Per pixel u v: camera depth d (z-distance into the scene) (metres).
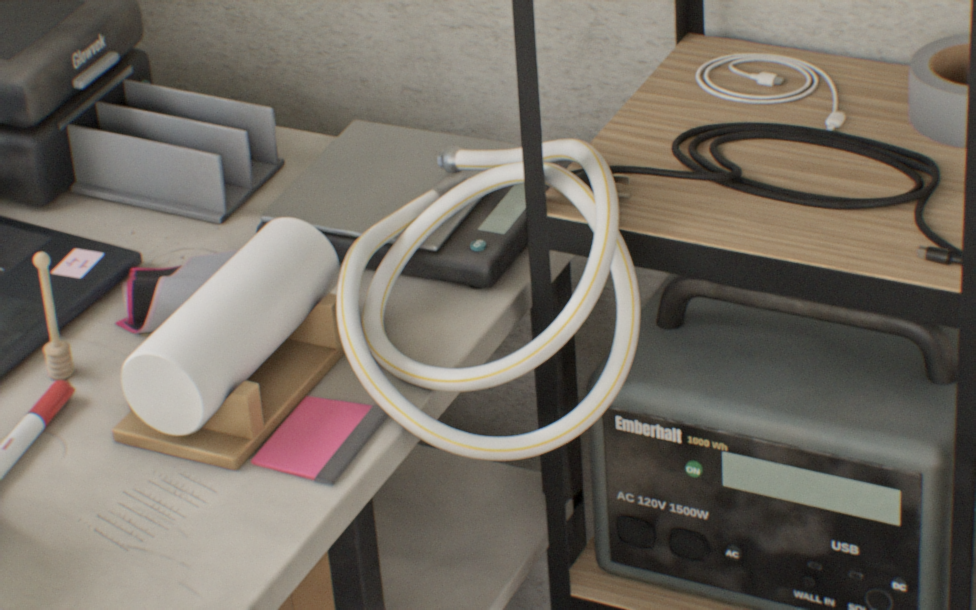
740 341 2.128
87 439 1.936
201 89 2.569
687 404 2.065
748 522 2.093
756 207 1.988
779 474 2.051
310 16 2.460
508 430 2.623
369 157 2.209
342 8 2.438
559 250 2.011
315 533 1.821
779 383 2.072
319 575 2.133
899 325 2.044
